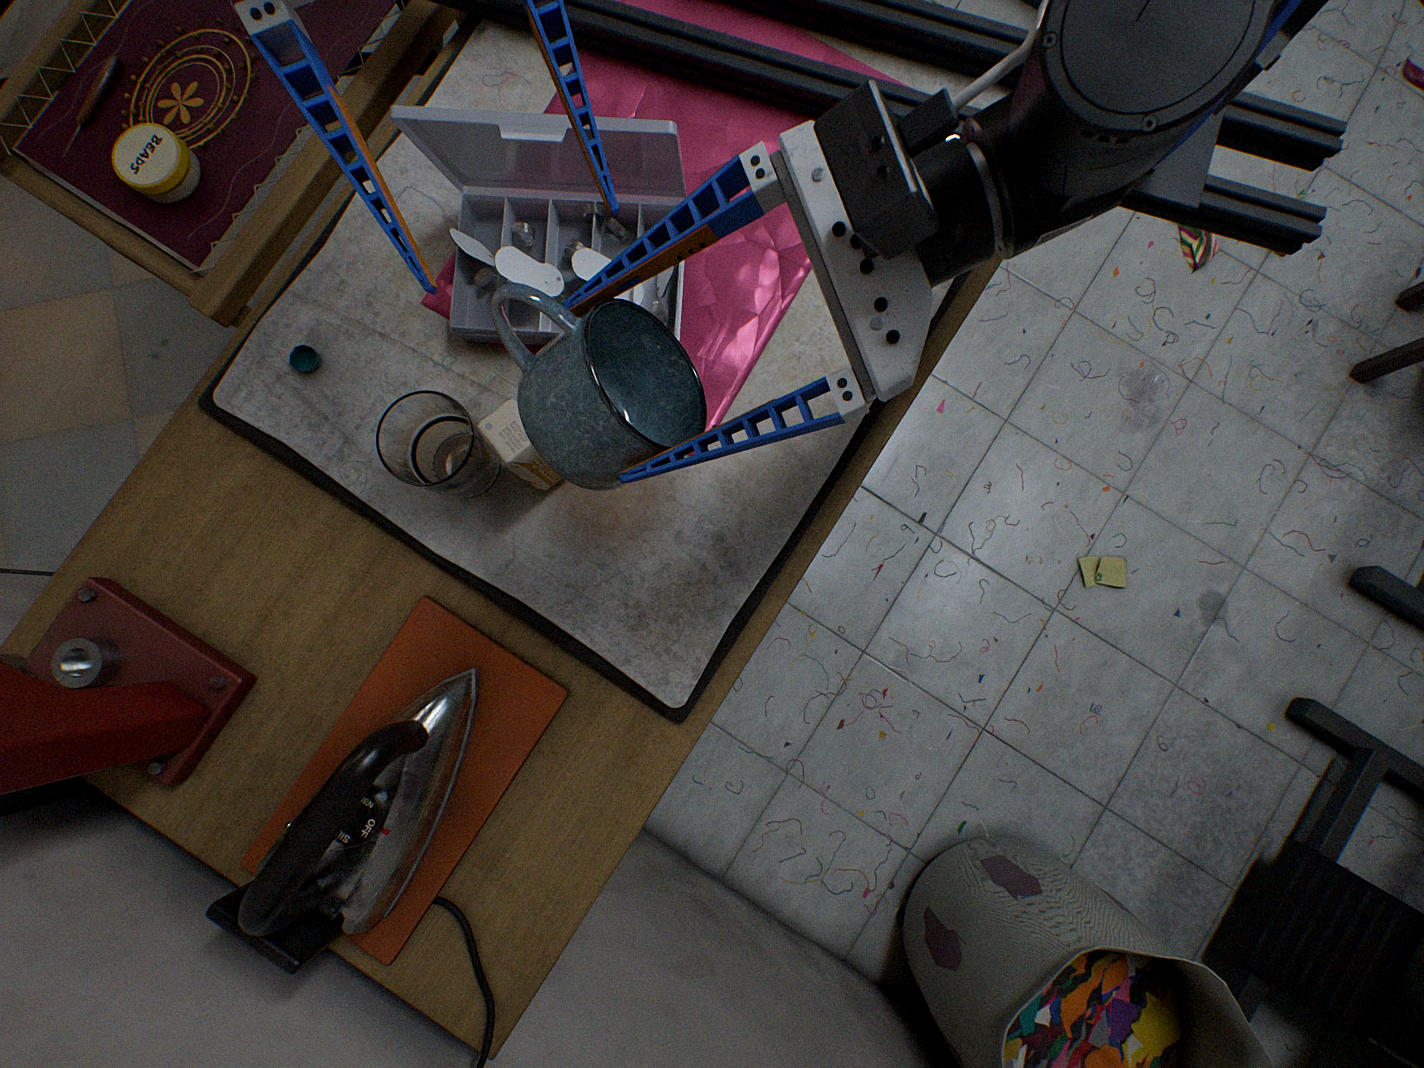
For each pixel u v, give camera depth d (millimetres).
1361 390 1430
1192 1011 1005
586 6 588
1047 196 249
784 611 1383
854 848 1341
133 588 584
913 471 1411
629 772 572
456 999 555
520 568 571
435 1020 553
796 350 590
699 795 1349
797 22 613
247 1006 500
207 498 592
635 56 602
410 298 593
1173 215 592
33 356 1425
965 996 991
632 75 611
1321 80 1494
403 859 519
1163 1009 1029
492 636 582
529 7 295
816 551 590
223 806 568
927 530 1400
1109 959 1031
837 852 1340
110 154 718
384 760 451
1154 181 566
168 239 709
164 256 725
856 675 1372
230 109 723
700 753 1357
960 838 1343
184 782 570
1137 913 1332
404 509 576
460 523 575
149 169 684
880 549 1394
